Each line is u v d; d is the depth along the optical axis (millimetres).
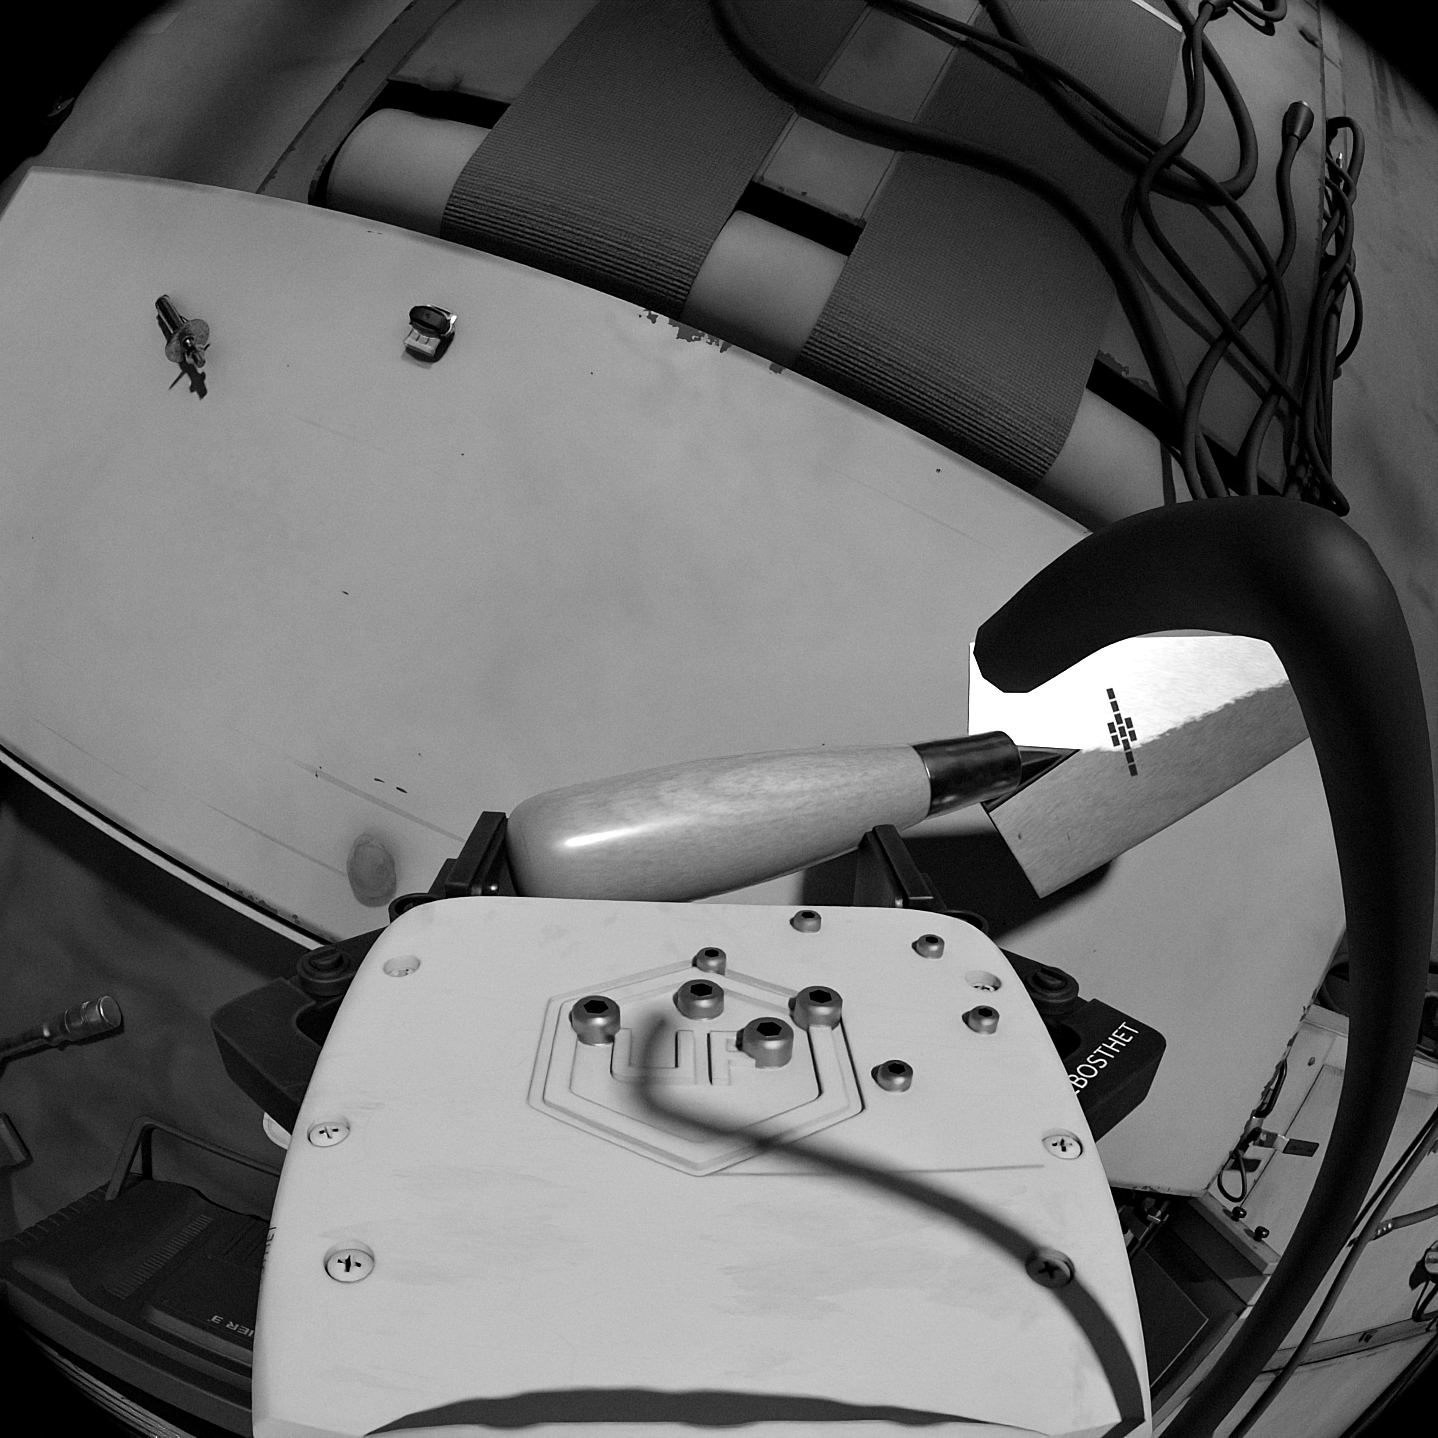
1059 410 447
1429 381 1551
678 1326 60
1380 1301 634
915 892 169
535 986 110
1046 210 435
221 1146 540
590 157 398
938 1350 58
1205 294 433
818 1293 64
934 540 403
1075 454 456
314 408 357
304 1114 83
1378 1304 634
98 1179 523
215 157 1137
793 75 395
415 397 364
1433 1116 591
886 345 434
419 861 384
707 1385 54
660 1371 55
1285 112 457
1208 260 456
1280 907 454
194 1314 336
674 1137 84
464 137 391
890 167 423
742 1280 65
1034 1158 83
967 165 426
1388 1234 608
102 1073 520
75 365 329
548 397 373
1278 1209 559
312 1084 88
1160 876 438
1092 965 436
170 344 320
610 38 389
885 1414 52
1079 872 264
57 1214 381
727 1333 59
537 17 382
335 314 353
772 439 388
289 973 538
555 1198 74
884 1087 94
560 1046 98
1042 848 265
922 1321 61
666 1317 61
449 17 373
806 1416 51
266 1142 545
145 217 324
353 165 384
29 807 495
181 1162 535
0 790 489
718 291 426
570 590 383
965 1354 58
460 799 384
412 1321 57
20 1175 508
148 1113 528
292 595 365
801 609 397
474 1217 70
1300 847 453
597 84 392
